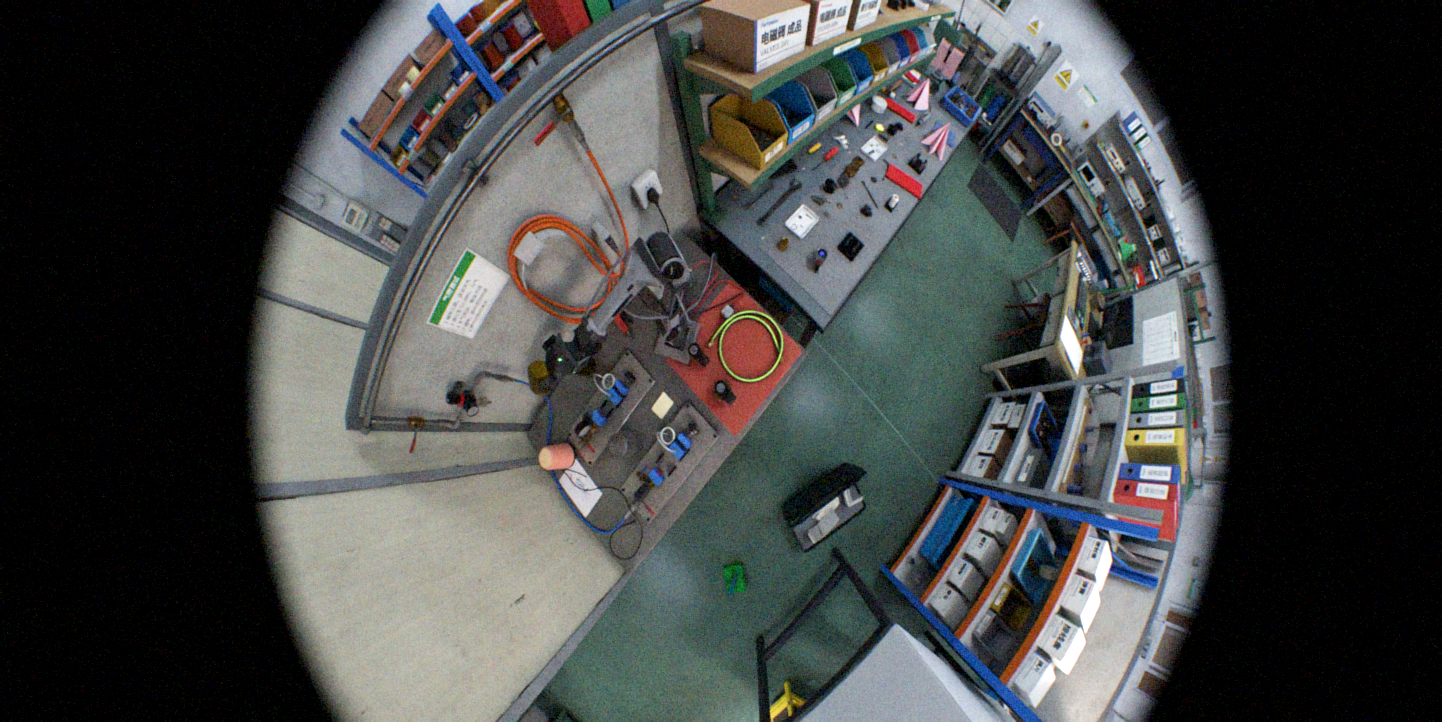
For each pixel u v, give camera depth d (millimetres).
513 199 412
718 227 960
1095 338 902
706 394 906
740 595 1601
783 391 1703
